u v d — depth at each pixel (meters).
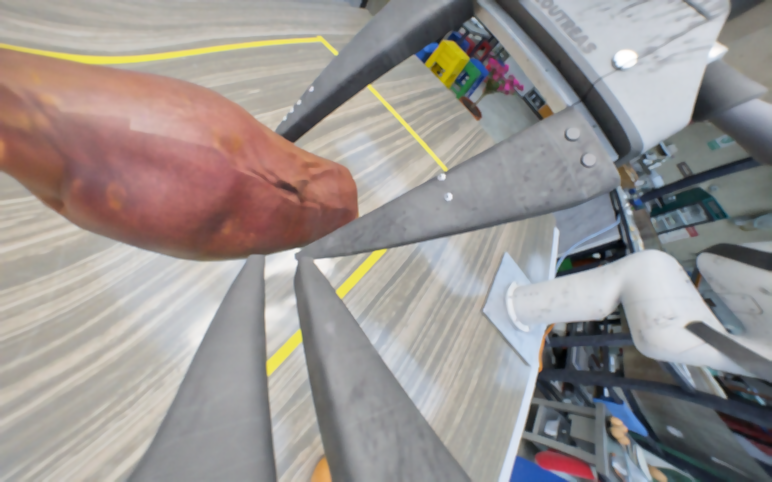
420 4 0.083
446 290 0.428
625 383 0.847
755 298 0.204
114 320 0.190
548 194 0.061
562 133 0.059
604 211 1.534
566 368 1.191
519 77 4.656
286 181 0.078
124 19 0.316
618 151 0.056
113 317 0.191
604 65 0.050
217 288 0.254
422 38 0.092
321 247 0.099
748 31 0.058
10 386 0.153
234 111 0.062
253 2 0.505
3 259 0.173
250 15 0.477
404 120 0.592
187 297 0.234
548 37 0.060
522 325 0.471
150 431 0.173
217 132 0.053
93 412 0.163
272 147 0.074
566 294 0.381
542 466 0.901
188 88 0.051
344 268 0.347
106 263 0.203
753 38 0.091
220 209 0.059
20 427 0.150
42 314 0.170
